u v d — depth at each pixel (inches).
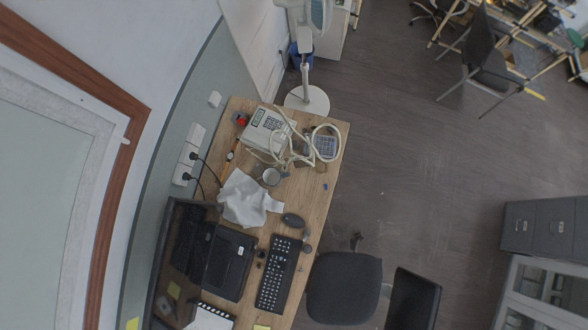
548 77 70.09
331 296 44.61
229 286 32.26
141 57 19.70
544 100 67.70
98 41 13.94
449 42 76.35
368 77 74.26
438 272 58.52
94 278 17.81
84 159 16.80
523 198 60.23
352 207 65.42
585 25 53.96
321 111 70.95
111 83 16.44
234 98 43.24
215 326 33.73
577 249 30.23
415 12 80.78
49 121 12.31
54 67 10.69
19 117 9.79
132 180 23.59
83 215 17.18
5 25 6.67
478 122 68.00
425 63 74.46
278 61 67.94
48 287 13.15
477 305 54.00
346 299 44.23
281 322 33.61
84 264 17.00
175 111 28.99
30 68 9.25
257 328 33.19
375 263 45.54
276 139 39.41
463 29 77.83
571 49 41.60
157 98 24.56
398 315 33.80
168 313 20.91
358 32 79.08
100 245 18.68
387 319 36.78
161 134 27.35
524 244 47.25
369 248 62.38
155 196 28.87
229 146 41.11
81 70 12.95
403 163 67.06
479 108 69.14
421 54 75.46
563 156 61.50
